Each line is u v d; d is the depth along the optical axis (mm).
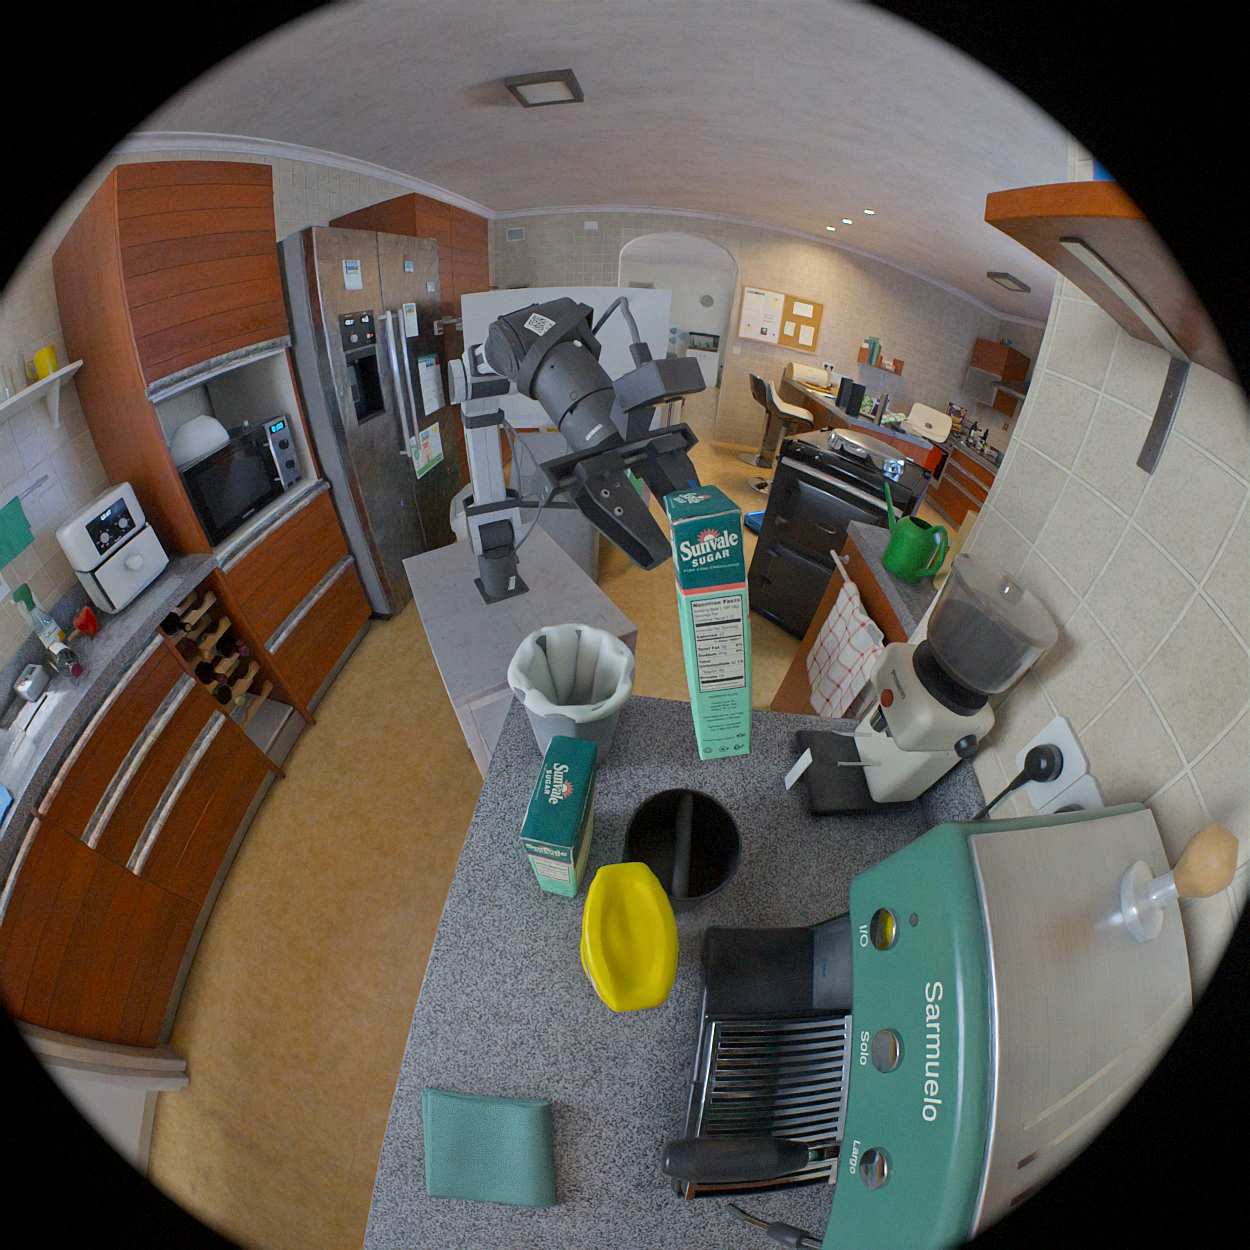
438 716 1558
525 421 1839
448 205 1389
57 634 554
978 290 1954
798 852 413
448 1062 248
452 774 1383
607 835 433
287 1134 411
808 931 324
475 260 1890
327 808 1233
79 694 476
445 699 1620
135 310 357
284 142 575
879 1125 72
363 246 915
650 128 1074
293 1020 698
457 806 1298
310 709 1502
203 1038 532
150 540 740
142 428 580
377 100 547
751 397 3850
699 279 6001
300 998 756
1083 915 75
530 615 742
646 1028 286
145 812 652
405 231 1271
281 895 978
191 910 744
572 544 1657
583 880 396
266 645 1188
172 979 573
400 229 1260
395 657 1774
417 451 1746
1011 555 334
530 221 2762
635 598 2117
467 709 625
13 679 400
